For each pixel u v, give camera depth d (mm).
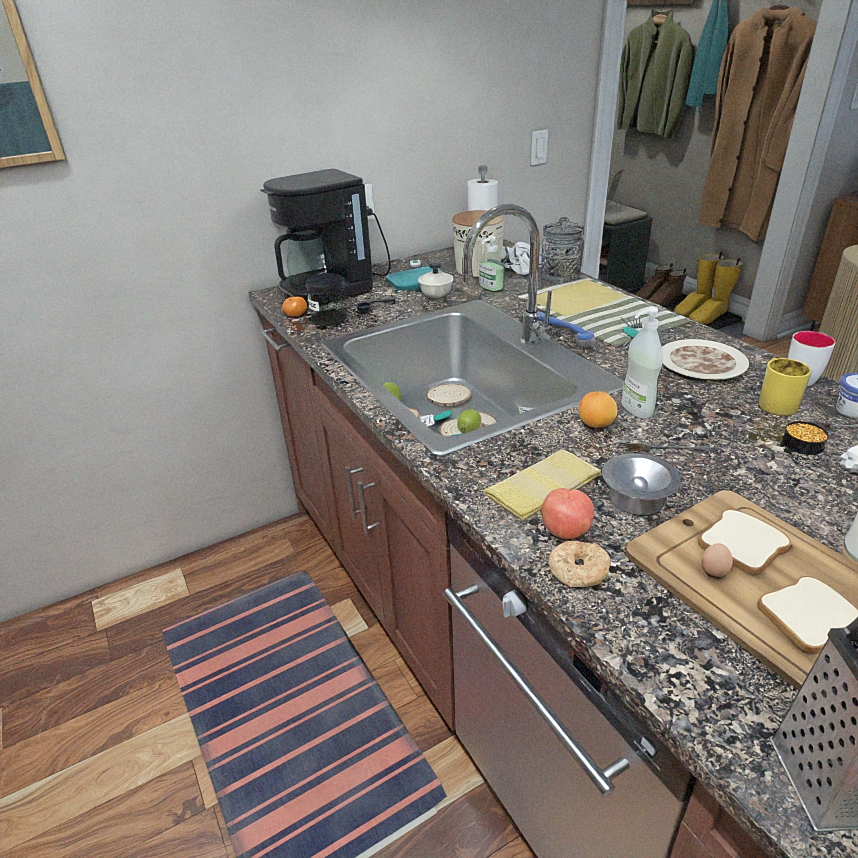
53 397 1934
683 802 881
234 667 1994
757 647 879
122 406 2048
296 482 2453
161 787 1699
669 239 4213
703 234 3979
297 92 1879
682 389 1477
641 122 4009
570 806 1193
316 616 2147
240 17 1726
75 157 1689
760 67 3308
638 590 991
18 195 1666
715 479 1205
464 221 2029
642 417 1381
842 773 658
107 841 1594
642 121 3997
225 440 2282
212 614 2171
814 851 686
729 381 1499
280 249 1881
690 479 1208
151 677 1979
